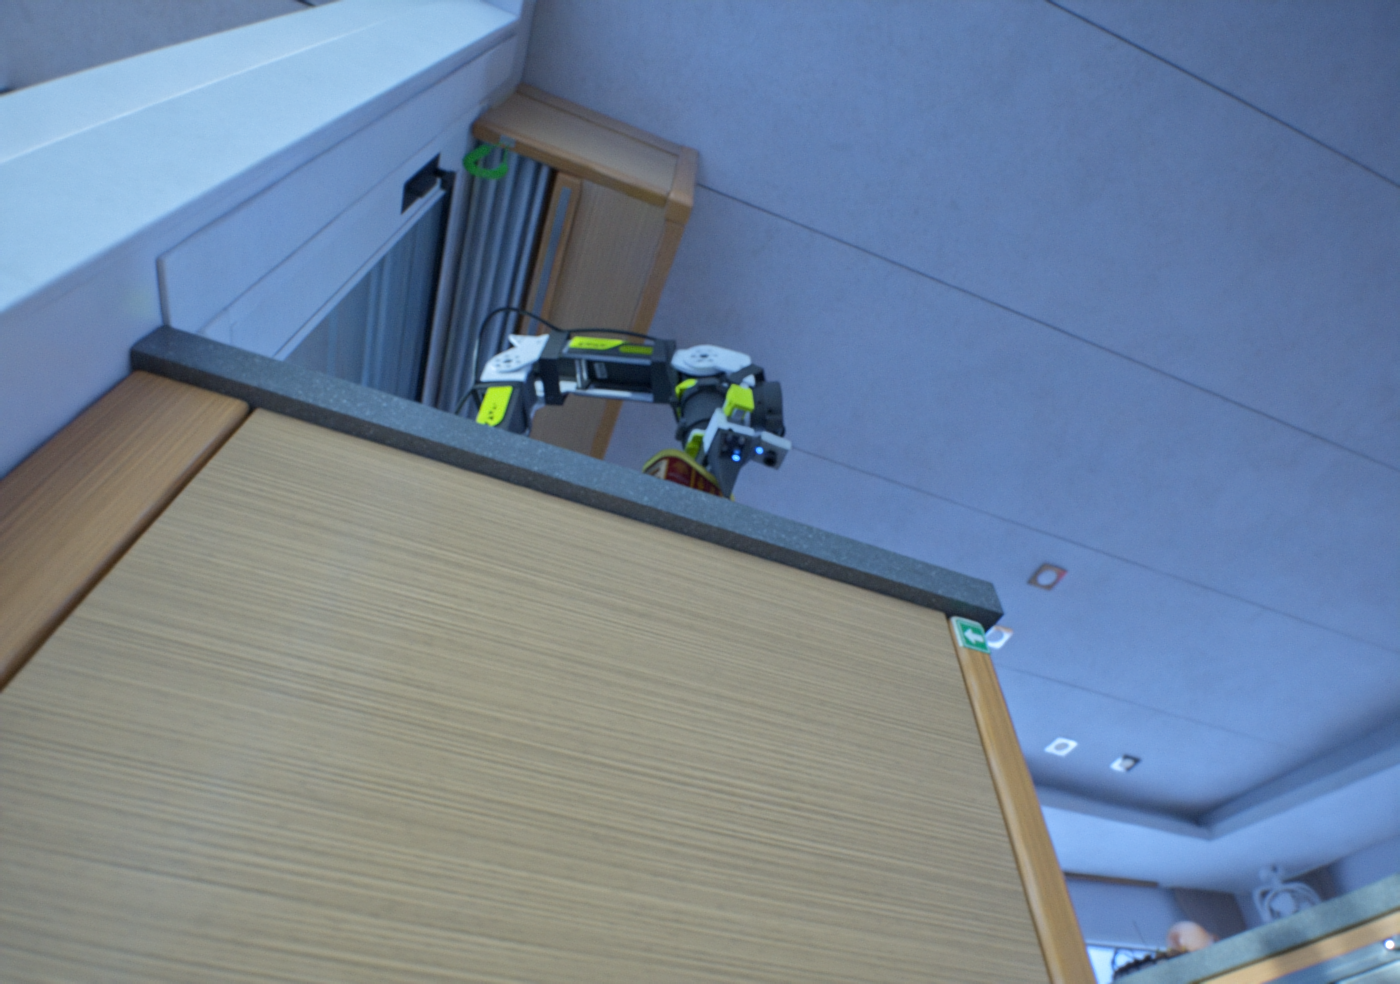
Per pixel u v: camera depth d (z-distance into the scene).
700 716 0.416
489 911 0.306
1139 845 2.741
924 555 2.041
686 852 0.355
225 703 0.329
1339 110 1.331
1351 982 0.883
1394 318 1.578
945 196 1.454
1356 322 1.588
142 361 0.449
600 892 0.327
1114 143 1.383
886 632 0.525
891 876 0.384
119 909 0.263
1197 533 1.970
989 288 1.569
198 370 0.452
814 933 0.348
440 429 0.490
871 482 1.894
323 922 0.282
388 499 0.450
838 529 1.992
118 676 0.320
